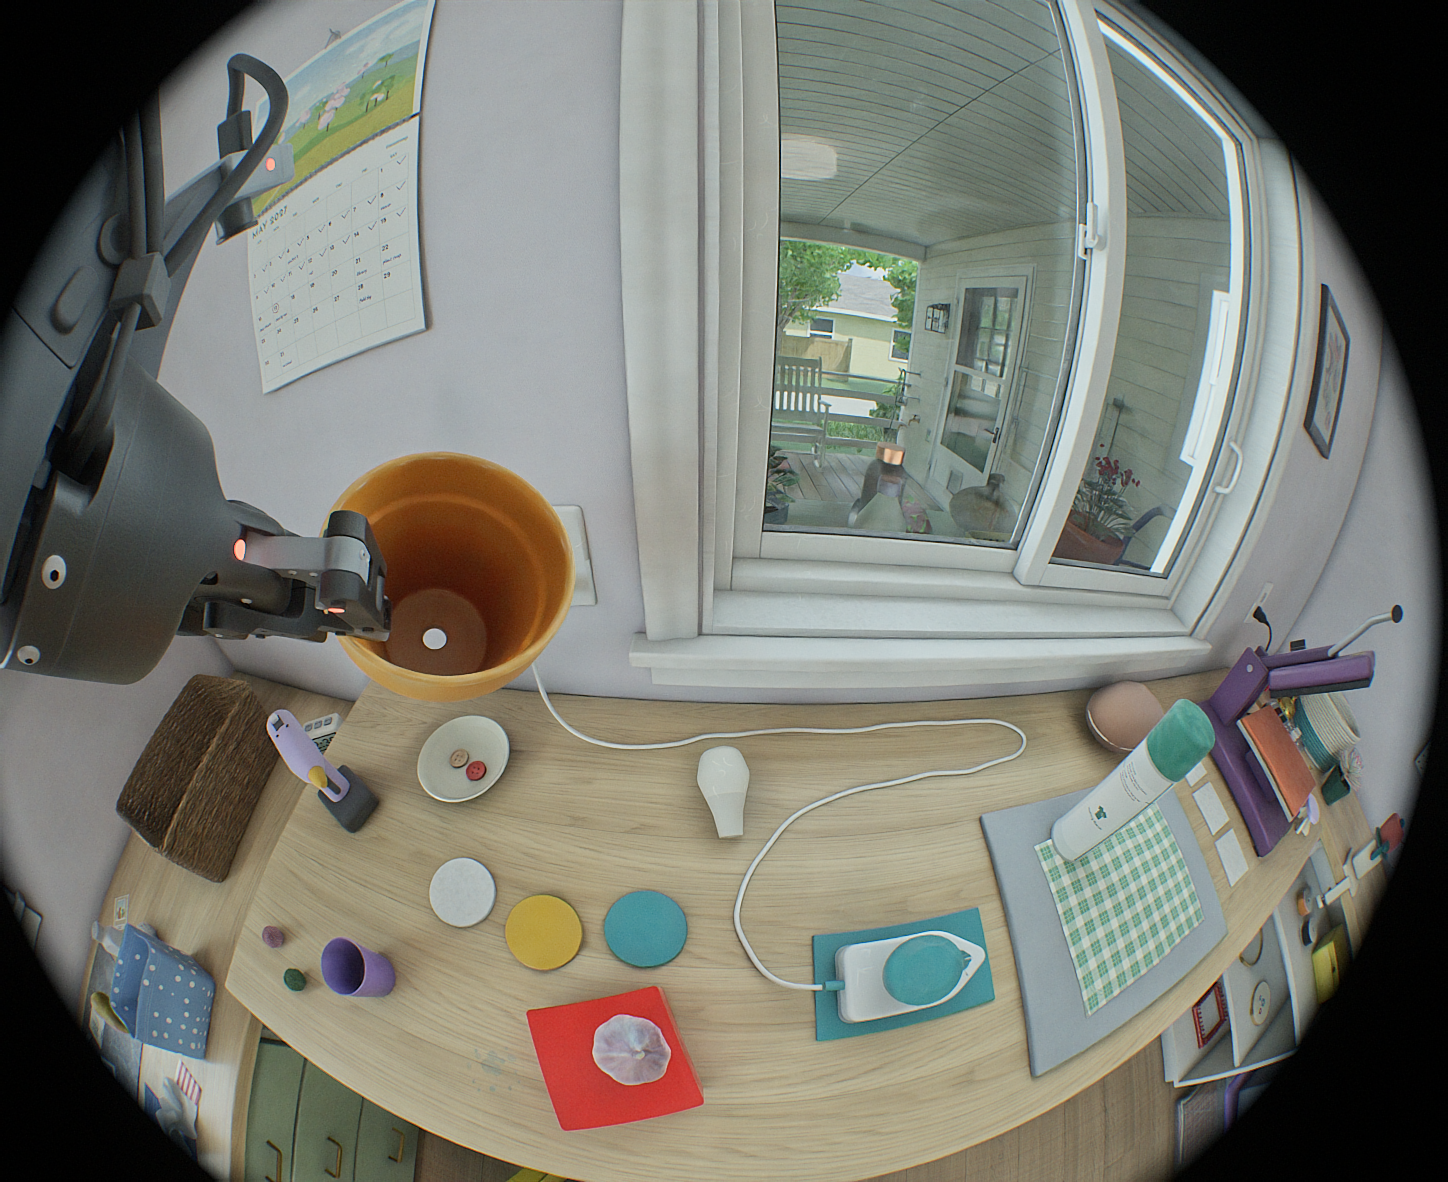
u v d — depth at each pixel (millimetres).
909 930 297
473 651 282
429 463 204
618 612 470
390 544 220
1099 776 392
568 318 282
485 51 101
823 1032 228
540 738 501
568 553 229
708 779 411
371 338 269
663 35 109
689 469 354
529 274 256
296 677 638
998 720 494
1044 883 293
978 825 381
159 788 291
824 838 395
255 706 468
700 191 214
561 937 304
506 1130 135
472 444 350
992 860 339
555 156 189
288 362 266
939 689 530
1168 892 211
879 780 447
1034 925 259
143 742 337
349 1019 178
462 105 139
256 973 163
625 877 365
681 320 275
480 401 324
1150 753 220
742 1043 229
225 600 68
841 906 332
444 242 227
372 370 295
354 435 336
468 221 218
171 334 184
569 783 451
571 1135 144
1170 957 144
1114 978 168
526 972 274
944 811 403
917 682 503
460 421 335
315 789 389
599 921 325
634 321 272
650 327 276
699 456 355
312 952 221
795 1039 228
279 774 488
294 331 246
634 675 533
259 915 224
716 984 277
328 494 379
